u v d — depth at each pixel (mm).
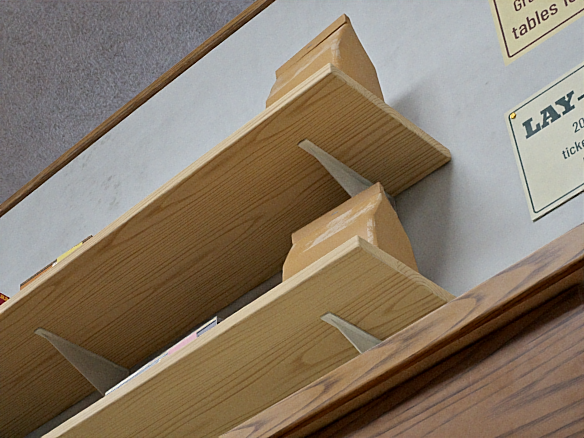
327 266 1673
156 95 2674
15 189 3645
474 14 2109
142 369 2001
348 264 1672
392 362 1247
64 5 3170
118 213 2584
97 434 1921
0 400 2376
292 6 2474
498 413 1164
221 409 1900
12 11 3167
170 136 2572
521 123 1930
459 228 1932
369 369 1264
